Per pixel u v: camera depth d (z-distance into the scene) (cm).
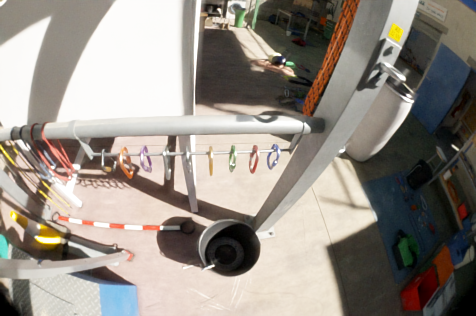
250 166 61.9
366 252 111.4
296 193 74.7
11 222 60.7
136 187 130.0
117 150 149.7
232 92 235.2
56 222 88.2
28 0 13.4
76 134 35.8
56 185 78.6
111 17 30.5
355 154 178.0
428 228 121.4
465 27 103.0
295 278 99.1
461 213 98.2
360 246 115.7
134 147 155.5
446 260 65.7
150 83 47.1
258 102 227.9
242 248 111.1
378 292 83.3
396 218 133.9
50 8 20.3
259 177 154.4
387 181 167.4
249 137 184.6
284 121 46.7
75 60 34.7
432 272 66.8
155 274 89.5
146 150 52.0
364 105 40.9
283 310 82.2
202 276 95.1
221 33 422.0
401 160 196.9
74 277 41.1
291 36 514.4
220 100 219.9
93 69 38.8
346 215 136.3
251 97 233.3
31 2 14.7
